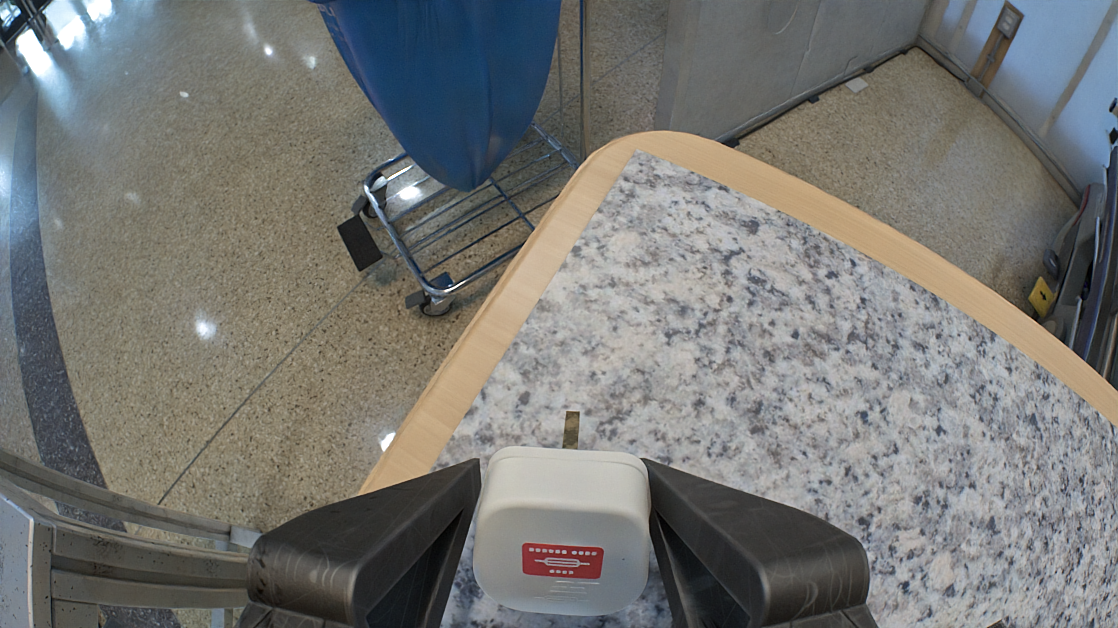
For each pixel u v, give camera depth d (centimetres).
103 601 15.4
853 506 14.1
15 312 129.8
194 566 24.3
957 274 18.0
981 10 128.1
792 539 7.0
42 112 215.1
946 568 12.4
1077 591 9.8
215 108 167.1
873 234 19.1
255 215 137.0
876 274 18.1
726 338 17.3
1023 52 119.7
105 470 100.6
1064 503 12.1
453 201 133.4
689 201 20.0
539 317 18.0
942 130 143.8
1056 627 9.4
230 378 113.0
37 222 153.9
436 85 72.6
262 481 100.8
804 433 15.5
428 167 91.1
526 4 67.7
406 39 62.3
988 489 13.4
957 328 16.7
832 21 120.5
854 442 15.1
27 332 124.3
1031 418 14.4
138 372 114.6
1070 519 11.7
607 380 16.8
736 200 20.0
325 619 6.1
